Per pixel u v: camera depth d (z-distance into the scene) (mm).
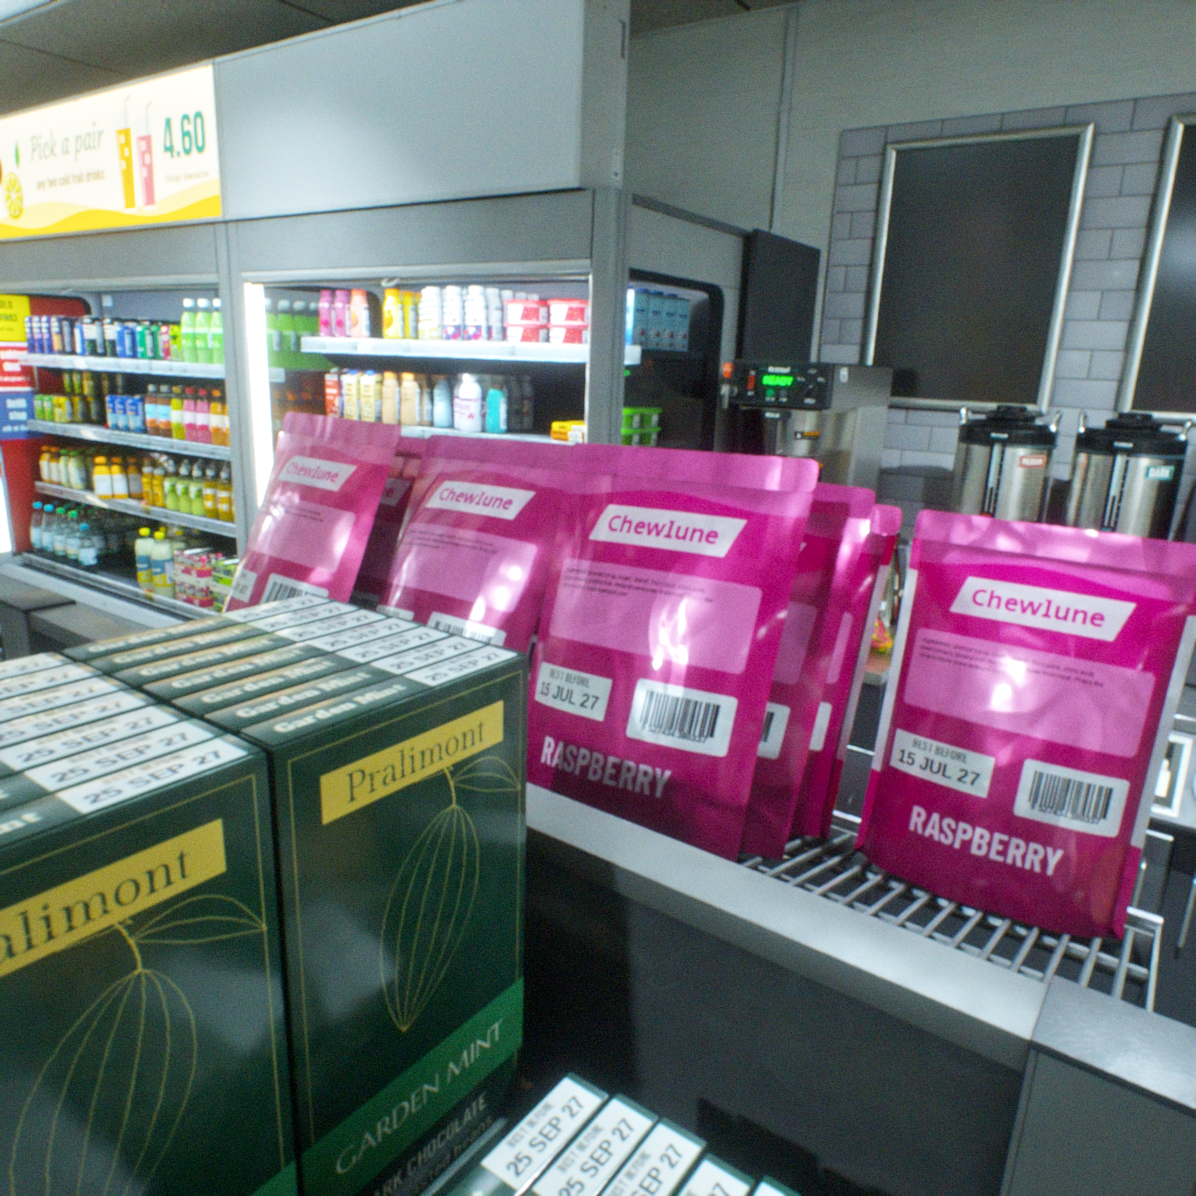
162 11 2811
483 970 258
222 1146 192
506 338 2533
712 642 415
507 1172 206
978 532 474
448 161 2061
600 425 1976
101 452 3954
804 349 2708
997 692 445
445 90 2026
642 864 289
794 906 270
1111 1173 211
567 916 316
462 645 253
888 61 2480
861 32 2504
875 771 495
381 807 212
